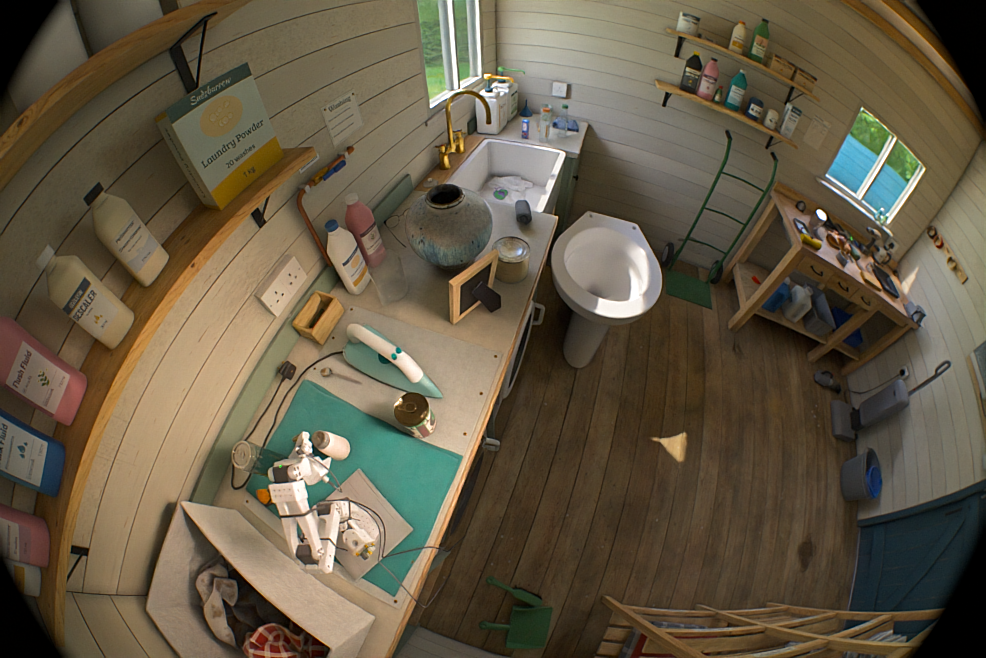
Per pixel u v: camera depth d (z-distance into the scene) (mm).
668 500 1317
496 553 1246
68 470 135
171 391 450
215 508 482
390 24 684
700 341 1820
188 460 497
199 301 498
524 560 1221
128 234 247
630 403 1629
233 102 320
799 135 1027
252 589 422
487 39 1299
